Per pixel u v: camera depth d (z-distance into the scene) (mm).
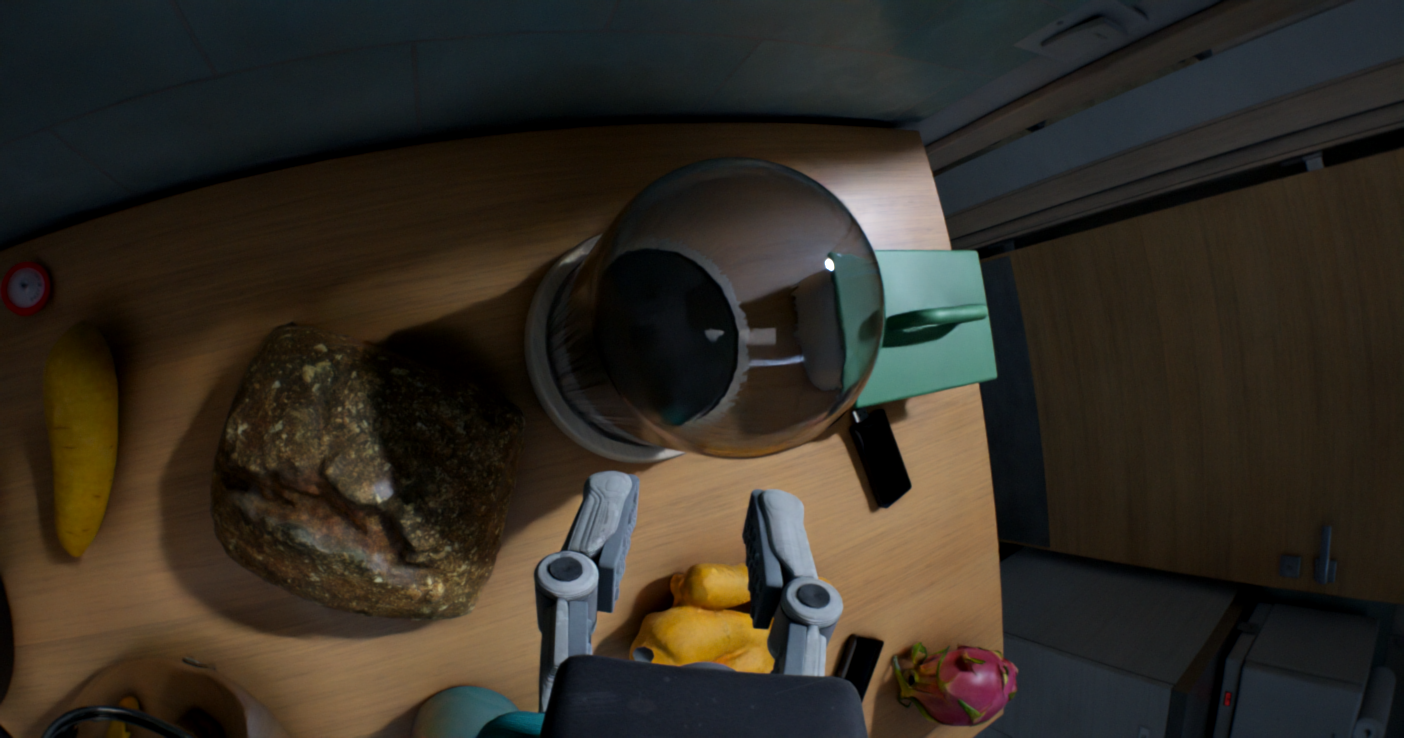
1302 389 756
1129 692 865
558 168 358
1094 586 1255
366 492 227
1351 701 505
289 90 232
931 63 356
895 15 287
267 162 303
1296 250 721
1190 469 1040
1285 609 811
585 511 127
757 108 406
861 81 379
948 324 388
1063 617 1178
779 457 407
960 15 288
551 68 293
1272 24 2668
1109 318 1202
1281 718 642
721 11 267
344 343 263
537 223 352
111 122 185
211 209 276
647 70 320
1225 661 798
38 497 223
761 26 288
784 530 126
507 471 291
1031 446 1512
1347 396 659
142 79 171
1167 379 1075
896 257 372
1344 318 647
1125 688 875
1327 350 692
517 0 224
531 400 346
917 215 472
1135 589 1156
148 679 208
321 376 239
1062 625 1147
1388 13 391
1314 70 578
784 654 96
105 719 169
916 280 378
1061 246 1290
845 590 424
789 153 424
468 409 275
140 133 205
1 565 206
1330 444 702
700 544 382
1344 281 634
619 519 126
